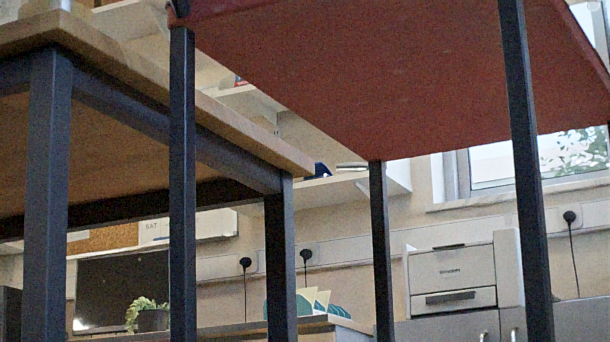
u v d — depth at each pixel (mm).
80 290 4213
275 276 1969
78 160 1934
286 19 1434
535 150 1205
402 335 3360
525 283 1167
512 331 3182
